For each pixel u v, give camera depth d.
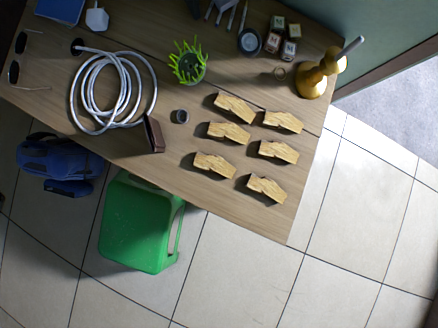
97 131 0.669
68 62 0.685
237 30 0.687
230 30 0.687
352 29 0.652
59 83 0.682
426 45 0.523
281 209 0.668
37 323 1.188
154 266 0.945
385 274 1.204
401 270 1.204
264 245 1.213
